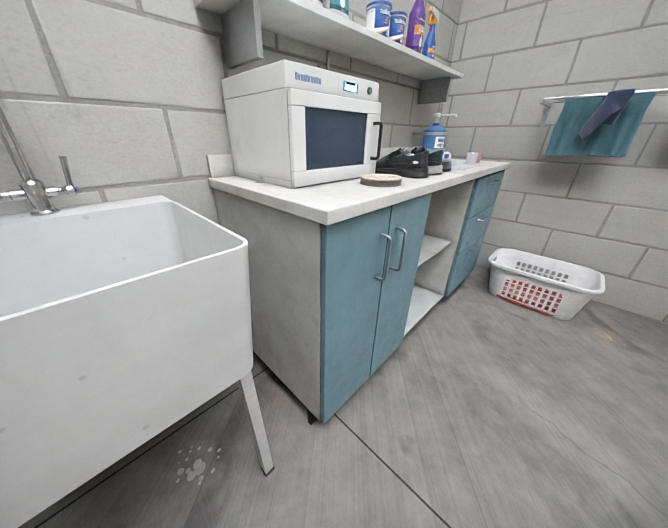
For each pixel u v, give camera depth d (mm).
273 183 812
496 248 2074
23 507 355
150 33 707
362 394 1103
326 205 571
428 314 1605
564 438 947
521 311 1640
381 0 1003
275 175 791
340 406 953
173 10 725
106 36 651
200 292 426
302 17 811
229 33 799
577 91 1510
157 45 725
